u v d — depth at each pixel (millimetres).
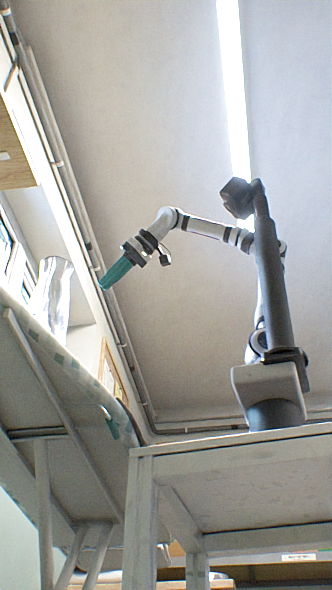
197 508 1107
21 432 1177
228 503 1089
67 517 1494
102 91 2418
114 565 1767
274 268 1241
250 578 3257
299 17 2190
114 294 3204
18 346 981
